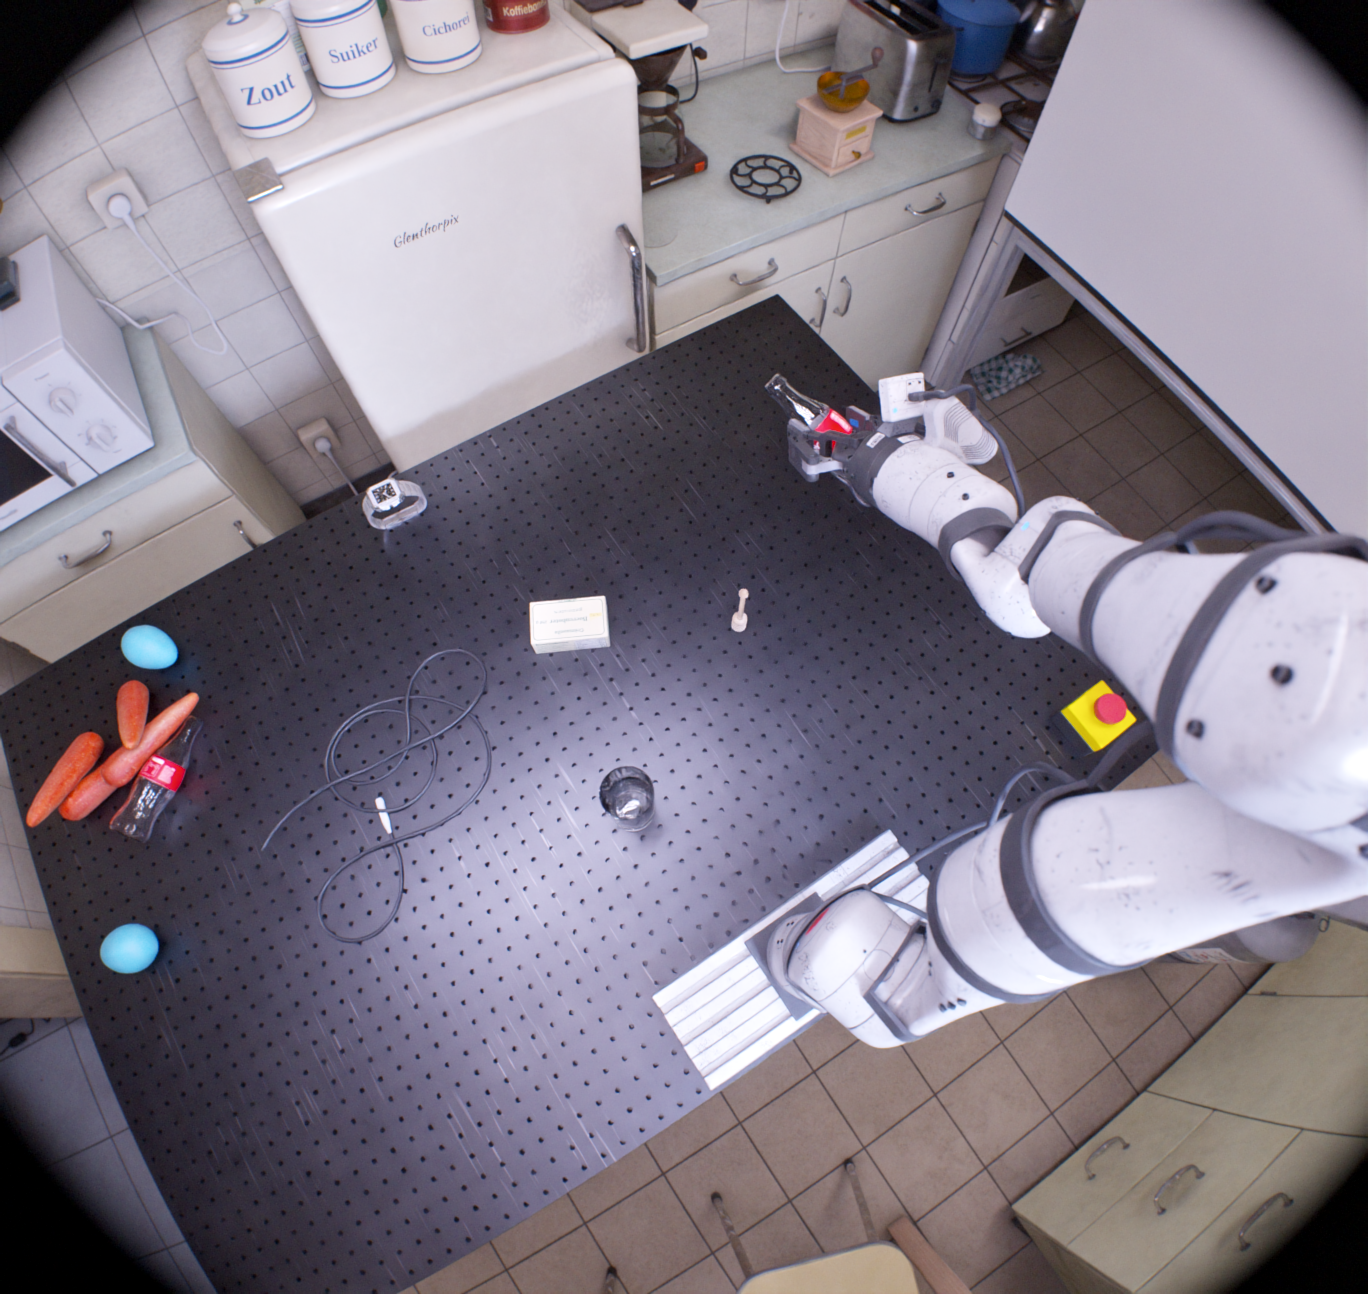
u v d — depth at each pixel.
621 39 1.190
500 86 0.935
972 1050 1.627
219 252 1.354
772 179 1.478
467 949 0.860
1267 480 1.220
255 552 1.065
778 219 1.427
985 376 2.406
